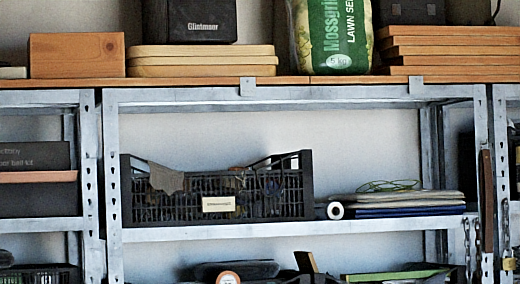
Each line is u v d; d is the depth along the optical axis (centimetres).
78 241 341.2
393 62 334.3
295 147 360.5
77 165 342.4
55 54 305.2
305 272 335.7
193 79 312.2
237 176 316.7
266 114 358.9
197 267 333.7
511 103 375.9
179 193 312.8
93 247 304.5
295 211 336.7
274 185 319.2
